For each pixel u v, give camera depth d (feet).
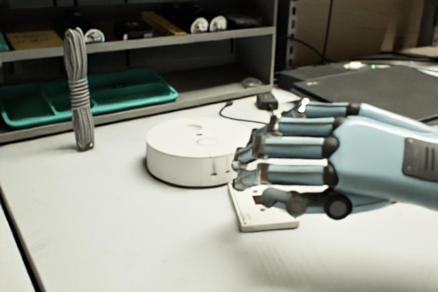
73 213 1.646
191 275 1.327
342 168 1.135
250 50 3.261
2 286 1.276
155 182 1.882
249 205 1.651
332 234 1.534
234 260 1.396
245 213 1.600
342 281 1.308
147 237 1.508
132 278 1.313
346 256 1.420
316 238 1.511
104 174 1.948
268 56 3.103
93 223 1.585
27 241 1.480
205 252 1.433
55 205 1.699
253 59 3.253
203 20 2.650
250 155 1.323
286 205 1.194
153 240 1.492
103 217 1.623
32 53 2.160
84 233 1.527
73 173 1.955
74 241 1.483
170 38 2.556
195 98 2.870
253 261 1.392
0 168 1.995
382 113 1.221
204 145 1.877
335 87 2.864
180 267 1.362
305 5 4.226
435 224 1.598
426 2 4.929
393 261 1.398
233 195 1.726
